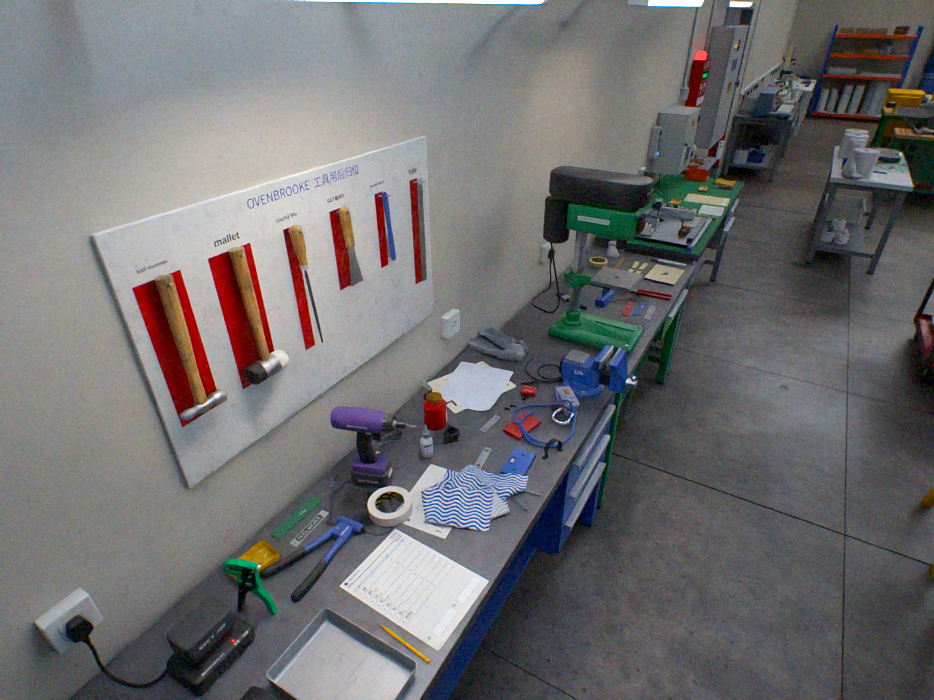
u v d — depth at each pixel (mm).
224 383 1267
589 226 2213
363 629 1214
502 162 2166
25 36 803
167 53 979
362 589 1341
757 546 2493
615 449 3036
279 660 1160
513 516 1537
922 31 11111
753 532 2559
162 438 1179
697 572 2377
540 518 2014
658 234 3370
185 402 1190
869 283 4882
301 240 1301
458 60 1735
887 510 2675
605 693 1956
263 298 1299
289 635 1244
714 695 1952
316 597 1324
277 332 1366
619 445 3064
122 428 1095
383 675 1166
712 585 2324
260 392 1371
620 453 3009
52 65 840
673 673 2016
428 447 1709
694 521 2613
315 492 1610
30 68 818
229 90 1099
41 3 809
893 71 11600
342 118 1379
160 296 1053
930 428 3198
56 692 1124
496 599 2065
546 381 2083
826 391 3503
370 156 1486
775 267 5175
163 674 1164
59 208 899
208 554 1382
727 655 2073
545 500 1591
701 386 3544
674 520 2617
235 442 1344
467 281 2180
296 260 1357
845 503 2714
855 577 2359
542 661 2051
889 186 4659
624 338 2395
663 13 3482
